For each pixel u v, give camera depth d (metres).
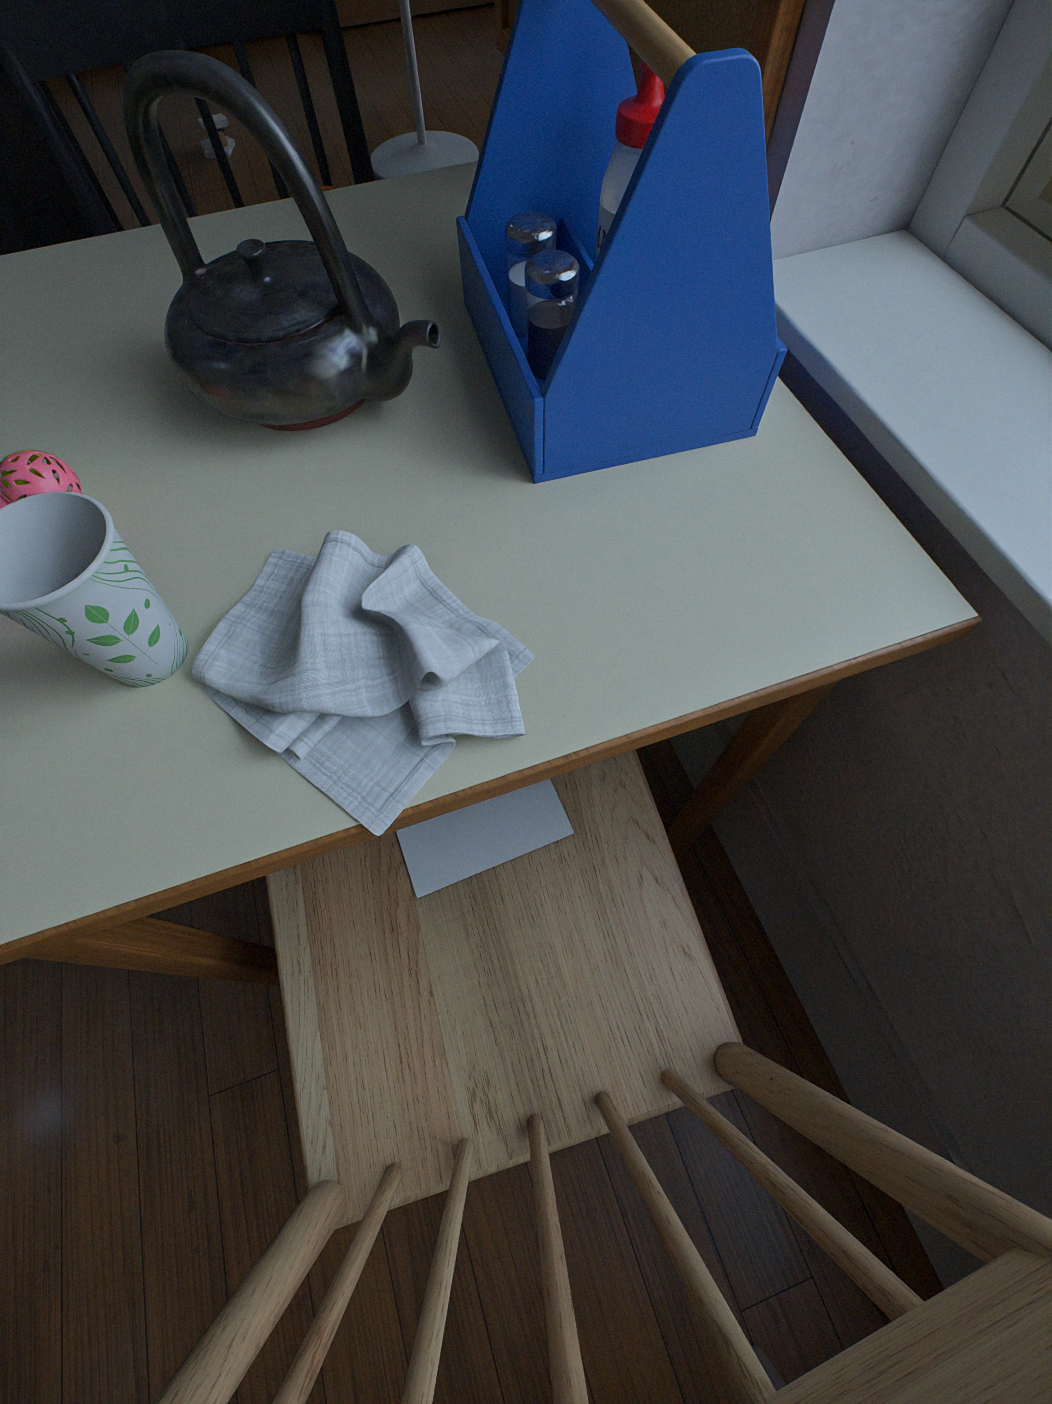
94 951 0.490
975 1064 0.631
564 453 0.469
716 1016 0.572
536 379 0.534
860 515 0.465
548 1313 0.287
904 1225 0.852
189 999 1.003
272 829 0.366
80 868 0.358
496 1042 0.566
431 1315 0.310
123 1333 0.821
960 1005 0.625
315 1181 0.523
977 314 0.530
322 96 2.529
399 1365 0.800
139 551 0.467
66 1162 0.908
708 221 0.350
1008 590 0.417
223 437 0.522
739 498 0.476
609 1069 0.554
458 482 0.491
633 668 0.410
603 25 0.446
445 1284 0.337
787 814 0.848
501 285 0.583
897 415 0.475
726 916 1.041
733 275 0.382
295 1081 0.557
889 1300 0.238
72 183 0.795
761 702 0.413
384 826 0.364
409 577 0.436
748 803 0.939
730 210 0.348
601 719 0.393
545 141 0.496
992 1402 0.173
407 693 0.376
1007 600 0.441
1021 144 0.504
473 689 0.400
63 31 0.706
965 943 0.590
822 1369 0.213
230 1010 0.994
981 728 0.497
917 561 0.444
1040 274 0.501
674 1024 0.569
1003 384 0.488
